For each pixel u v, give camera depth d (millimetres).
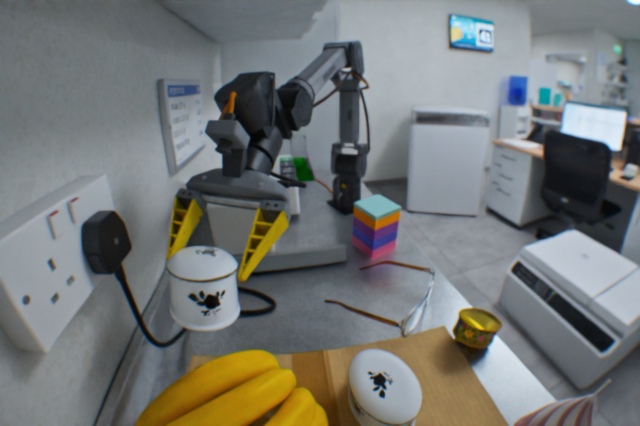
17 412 67
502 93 3452
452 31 3014
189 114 541
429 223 2339
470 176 2307
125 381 176
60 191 165
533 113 2363
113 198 263
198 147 597
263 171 310
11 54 118
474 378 239
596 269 964
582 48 4058
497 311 1262
